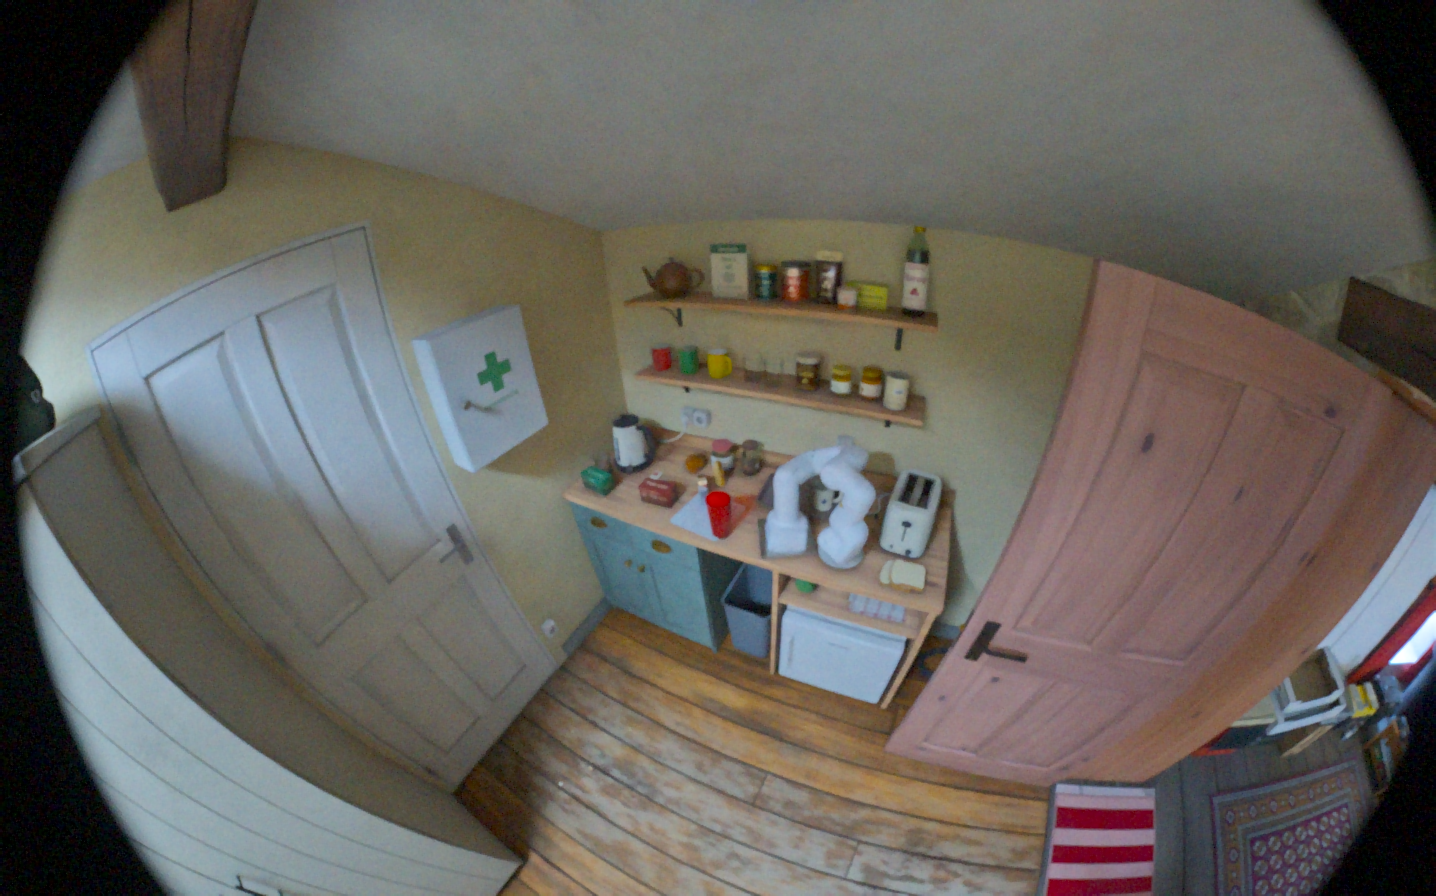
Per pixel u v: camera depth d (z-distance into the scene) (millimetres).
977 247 1040
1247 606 454
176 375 339
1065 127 425
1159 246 635
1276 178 203
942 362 1271
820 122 639
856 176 851
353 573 859
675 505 1581
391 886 440
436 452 1110
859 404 1311
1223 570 479
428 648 1117
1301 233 243
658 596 1796
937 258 1113
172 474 347
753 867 1036
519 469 1454
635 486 1693
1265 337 304
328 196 589
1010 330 1115
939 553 1294
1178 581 550
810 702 1656
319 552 758
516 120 635
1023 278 1019
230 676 345
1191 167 333
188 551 382
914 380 1347
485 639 1373
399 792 719
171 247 248
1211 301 347
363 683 865
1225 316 341
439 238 942
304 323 643
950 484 1475
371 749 826
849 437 1560
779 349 1512
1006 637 839
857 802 1235
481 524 1318
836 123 633
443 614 1184
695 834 1154
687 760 1433
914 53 389
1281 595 415
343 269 702
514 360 1194
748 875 1008
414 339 942
